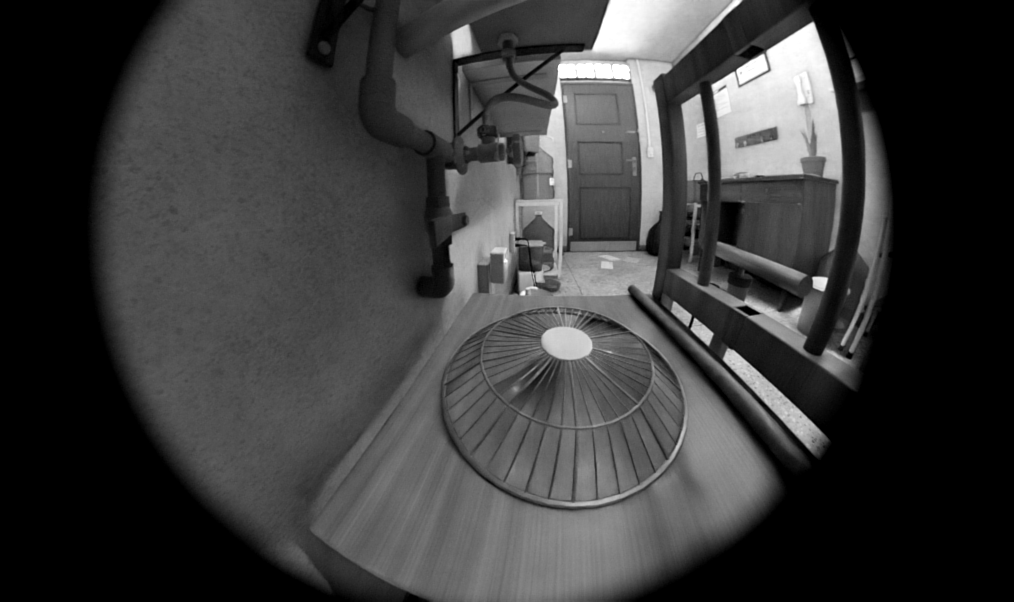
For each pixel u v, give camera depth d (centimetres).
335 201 12.7
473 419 13.4
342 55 11.1
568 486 7.4
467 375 18.6
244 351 5.8
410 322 21.6
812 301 32.8
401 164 20.6
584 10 19.5
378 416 14.1
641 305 28.6
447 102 31.7
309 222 10.6
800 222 44.6
